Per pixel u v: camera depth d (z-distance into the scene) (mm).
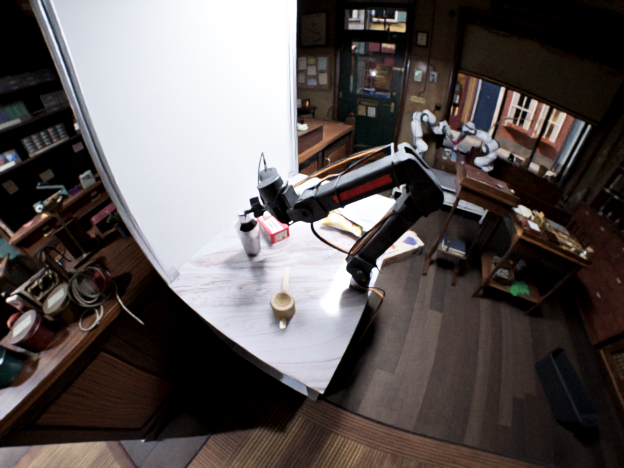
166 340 720
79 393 328
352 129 1885
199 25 365
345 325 514
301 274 641
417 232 2094
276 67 713
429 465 593
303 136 1238
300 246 732
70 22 137
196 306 536
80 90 200
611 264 835
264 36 578
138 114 357
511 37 1277
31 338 246
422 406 884
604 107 977
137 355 572
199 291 576
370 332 1315
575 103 1199
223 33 442
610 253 866
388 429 804
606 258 901
